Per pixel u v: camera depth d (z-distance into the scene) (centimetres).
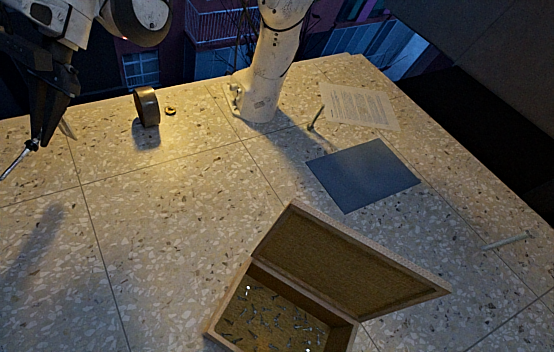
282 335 53.1
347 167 77.0
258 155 76.0
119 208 63.6
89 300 53.3
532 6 218.6
